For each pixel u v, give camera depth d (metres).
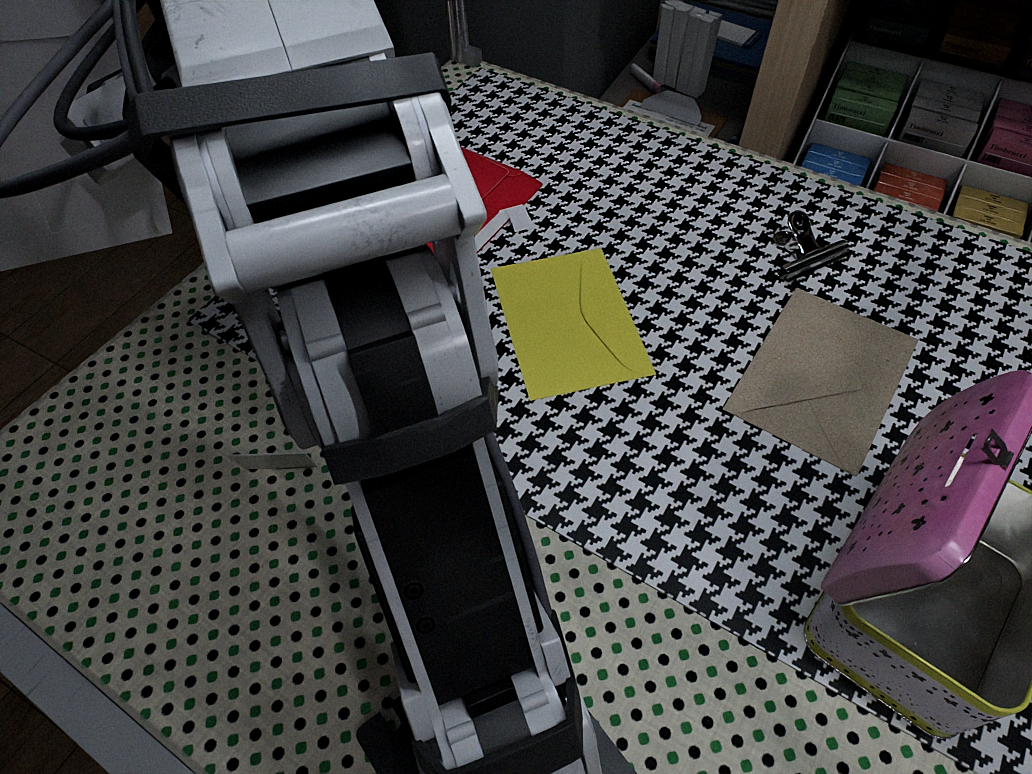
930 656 0.474
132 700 0.477
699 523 0.537
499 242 0.720
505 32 1.051
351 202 0.200
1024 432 0.376
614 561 0.521
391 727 0.463
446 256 0.252
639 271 0.691
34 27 0.392
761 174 0.770
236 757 0.456
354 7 0.231
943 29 0.972
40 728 1.158
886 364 0.616
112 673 0.488
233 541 0.542
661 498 0.550
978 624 0.485
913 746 0.449
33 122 0.436
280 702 0.474
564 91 0.876
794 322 0.644
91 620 0.510
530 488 0.558
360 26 0.228
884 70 0.949
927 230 0.713
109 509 0.561
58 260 1.794
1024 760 0.440
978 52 0.898
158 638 0.501
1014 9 1.030
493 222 0.733
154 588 0.522
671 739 0.455
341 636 0.498
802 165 0.932
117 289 1.729
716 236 0.716
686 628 0.495
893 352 0.624
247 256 0.192
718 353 0.630
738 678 0.475
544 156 0.798
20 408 1.531
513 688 0.311
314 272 0.201
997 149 0.869
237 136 0.211
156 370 0.640
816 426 0.582
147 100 0.194
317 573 0.525
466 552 0.292
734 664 0.480
